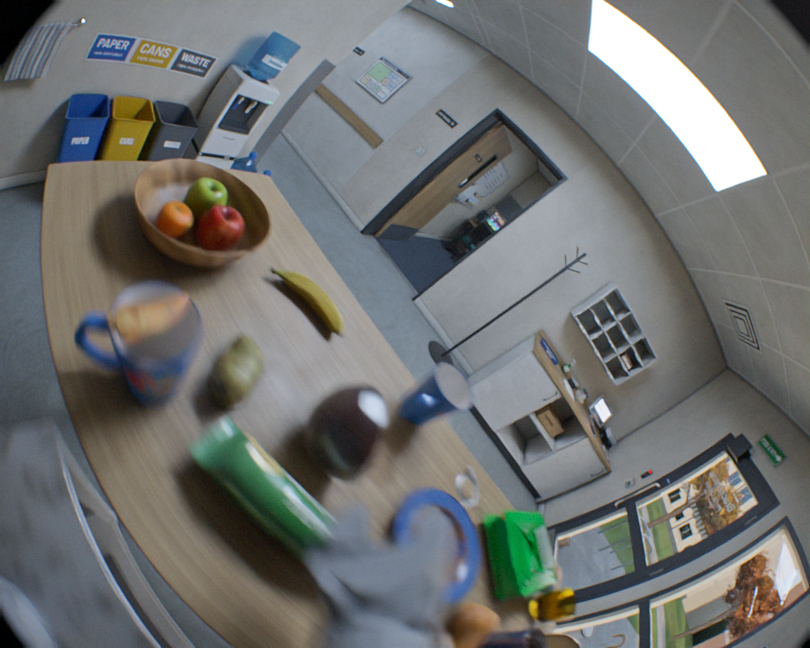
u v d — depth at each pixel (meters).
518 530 0.495
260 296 0.465
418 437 0.563
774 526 0.630
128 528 0.161
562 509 2.572
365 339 0.617
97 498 0.301
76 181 0.233
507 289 3.000
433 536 0.180
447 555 0.179
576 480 2.626
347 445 0.315
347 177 3.347
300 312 0.519
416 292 3.635
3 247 0.421
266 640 0.182
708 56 0.386
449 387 0.588
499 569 0.461
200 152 1.372
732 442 1.439
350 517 0.204
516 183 5.690
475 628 0.301
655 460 2.155
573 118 2.217
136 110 0.918
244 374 0.319
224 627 0.164
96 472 0.163
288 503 0.254
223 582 0.199
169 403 0.268
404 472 0.483
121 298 0.187
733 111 0.505
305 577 0.265
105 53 0.419
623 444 2.738
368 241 3.478
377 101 2.933
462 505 0.526
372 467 0.442
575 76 1.521
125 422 0.215
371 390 0.365
